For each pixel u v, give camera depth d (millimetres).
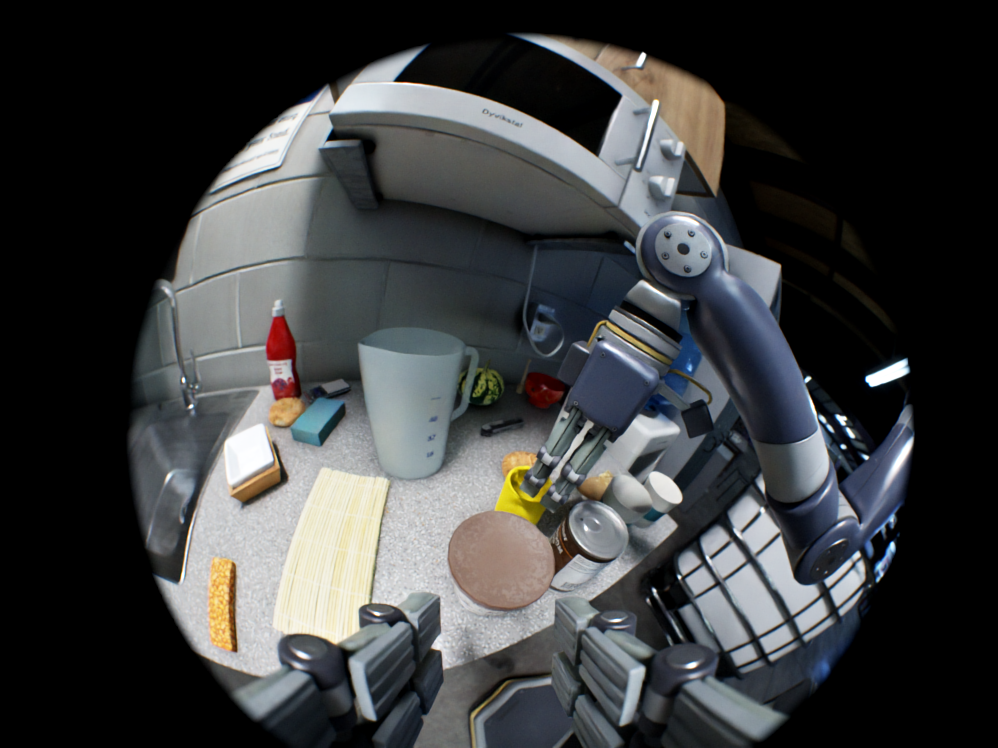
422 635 52
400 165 146
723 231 686
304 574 151
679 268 99
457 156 137
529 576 186
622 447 679
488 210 333
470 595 157
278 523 180
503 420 555
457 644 169
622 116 83
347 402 425
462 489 351
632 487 349
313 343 393
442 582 224
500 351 673
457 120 72
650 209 201
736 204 514
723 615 615
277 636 79
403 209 314
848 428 4813
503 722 337
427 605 64
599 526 229
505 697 424
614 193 175
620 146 123
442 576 230
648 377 136
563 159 132
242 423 247
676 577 918
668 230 91
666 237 94
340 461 305
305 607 123
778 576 435
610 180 160
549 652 762
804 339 1424
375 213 290
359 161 94
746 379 103
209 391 229
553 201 234
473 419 521
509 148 119
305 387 411
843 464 4781
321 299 346
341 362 459
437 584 220
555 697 441
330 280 333
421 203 322
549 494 223
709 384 753
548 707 404
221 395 249
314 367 424
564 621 65
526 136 104
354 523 233
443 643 166
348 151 68
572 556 210
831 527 58
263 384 352
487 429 482
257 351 302
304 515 203
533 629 204
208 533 88
